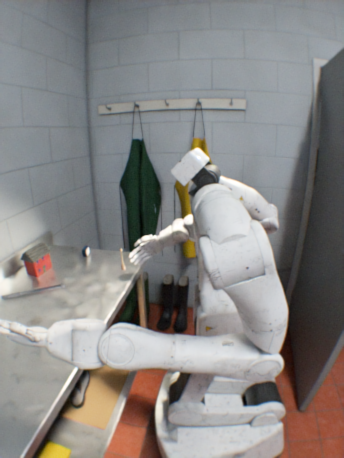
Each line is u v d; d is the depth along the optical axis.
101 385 1.213
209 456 0.715
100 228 2.080
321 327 1.150
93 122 1.748
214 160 1.678
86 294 0.982
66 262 1.245
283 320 0.397
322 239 1.343
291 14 1.159
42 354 0.666
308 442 0.940
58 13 1.129
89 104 1.699
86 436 0.916
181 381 0.847
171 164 1.753
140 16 1.373
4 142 1.005
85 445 0.870
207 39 1.364
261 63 1.355
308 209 1.638
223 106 1.511
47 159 1.351
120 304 0.961
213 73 1.451
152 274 2.139
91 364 0.433
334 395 1.186
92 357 0.440
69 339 0.447
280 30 1.229
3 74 0.896
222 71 1.433
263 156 1.591
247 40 1.312
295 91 1.374
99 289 1.018
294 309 1.775
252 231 0.361
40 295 0.961
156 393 1.364
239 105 1.485
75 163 1.658
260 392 0.898
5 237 1.080
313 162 1.509
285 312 0.400
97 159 1.855
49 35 1.122
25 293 0.949
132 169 1.735
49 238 1.413
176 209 1.873
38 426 0.442
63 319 0.829
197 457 0.713
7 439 0.389
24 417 0.458
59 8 1.120
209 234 0.383
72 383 0.600
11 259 1.104
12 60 0.922
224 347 0.454
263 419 0.791
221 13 1.267
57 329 0.458
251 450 0.745
